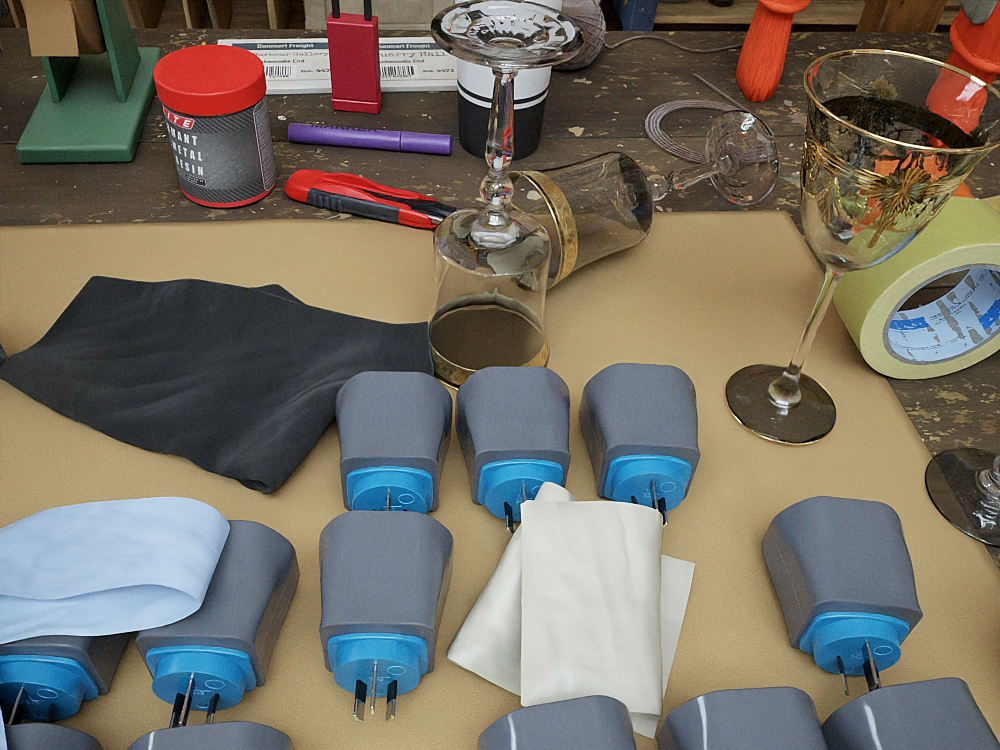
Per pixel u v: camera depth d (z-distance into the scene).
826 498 0.440
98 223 0.654
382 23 2.601
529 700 0.385
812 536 0.430
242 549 0.403
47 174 0.694
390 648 0.387
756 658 0.438
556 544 0.422
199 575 0.374
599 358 0.582
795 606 0.432
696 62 0.895
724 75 0.878
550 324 0.603
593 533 0.425
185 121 0.623
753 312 0.624
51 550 0.392
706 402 0.560
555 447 0.460
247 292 0.593
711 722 0.361
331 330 0.583
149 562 0.374
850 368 0.589
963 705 0.370
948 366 0.579
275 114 0.777
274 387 0.541
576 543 0.422
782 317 0.622
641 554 0.425
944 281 0.663
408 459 0.451
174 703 0.384
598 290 0.632
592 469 0.516
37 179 0.688
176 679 0.378
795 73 0.890
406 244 0.656
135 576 0.371
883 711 0.368
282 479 0.477
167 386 0.539
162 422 0.504
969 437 0.552
